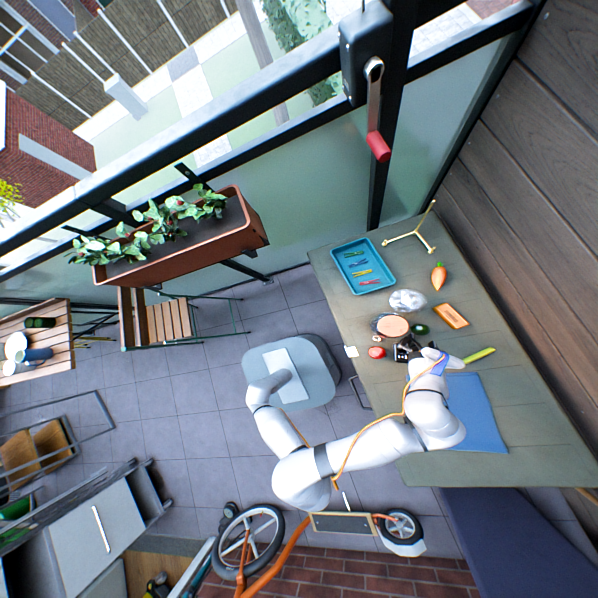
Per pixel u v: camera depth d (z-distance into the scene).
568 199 0.410
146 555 1.523
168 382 1.689
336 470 0.369
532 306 0.605
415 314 0.728
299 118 0.448
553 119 0.379
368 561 1.065
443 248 0.730
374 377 0.740
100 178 0.477
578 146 0.363
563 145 0.382
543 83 0.376
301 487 0.369
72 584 1.000
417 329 0.668
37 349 0.975
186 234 0.572
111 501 1.290
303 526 1.107
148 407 1.716
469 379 0.650
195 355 1.645
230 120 0.400
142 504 1.462
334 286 0.832
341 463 0.372
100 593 1.411
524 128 0.429
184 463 1.535
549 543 0.705
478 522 0.820
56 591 0.969
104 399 1.887
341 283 0.825
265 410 0.638
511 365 0.629
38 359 0.971
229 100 0.382
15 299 0.949
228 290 1.637
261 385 0.796
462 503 0.914
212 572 1.171
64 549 1.055
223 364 1.554
